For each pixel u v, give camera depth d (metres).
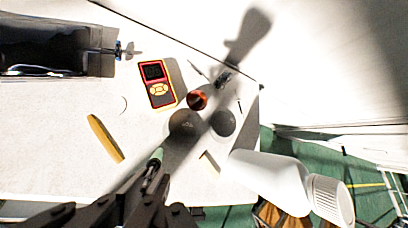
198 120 0.276
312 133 1.001
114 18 0.259
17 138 0.136
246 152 0.239
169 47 0.306
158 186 0.072
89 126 0.178
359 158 2.650
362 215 1.756
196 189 0.223
